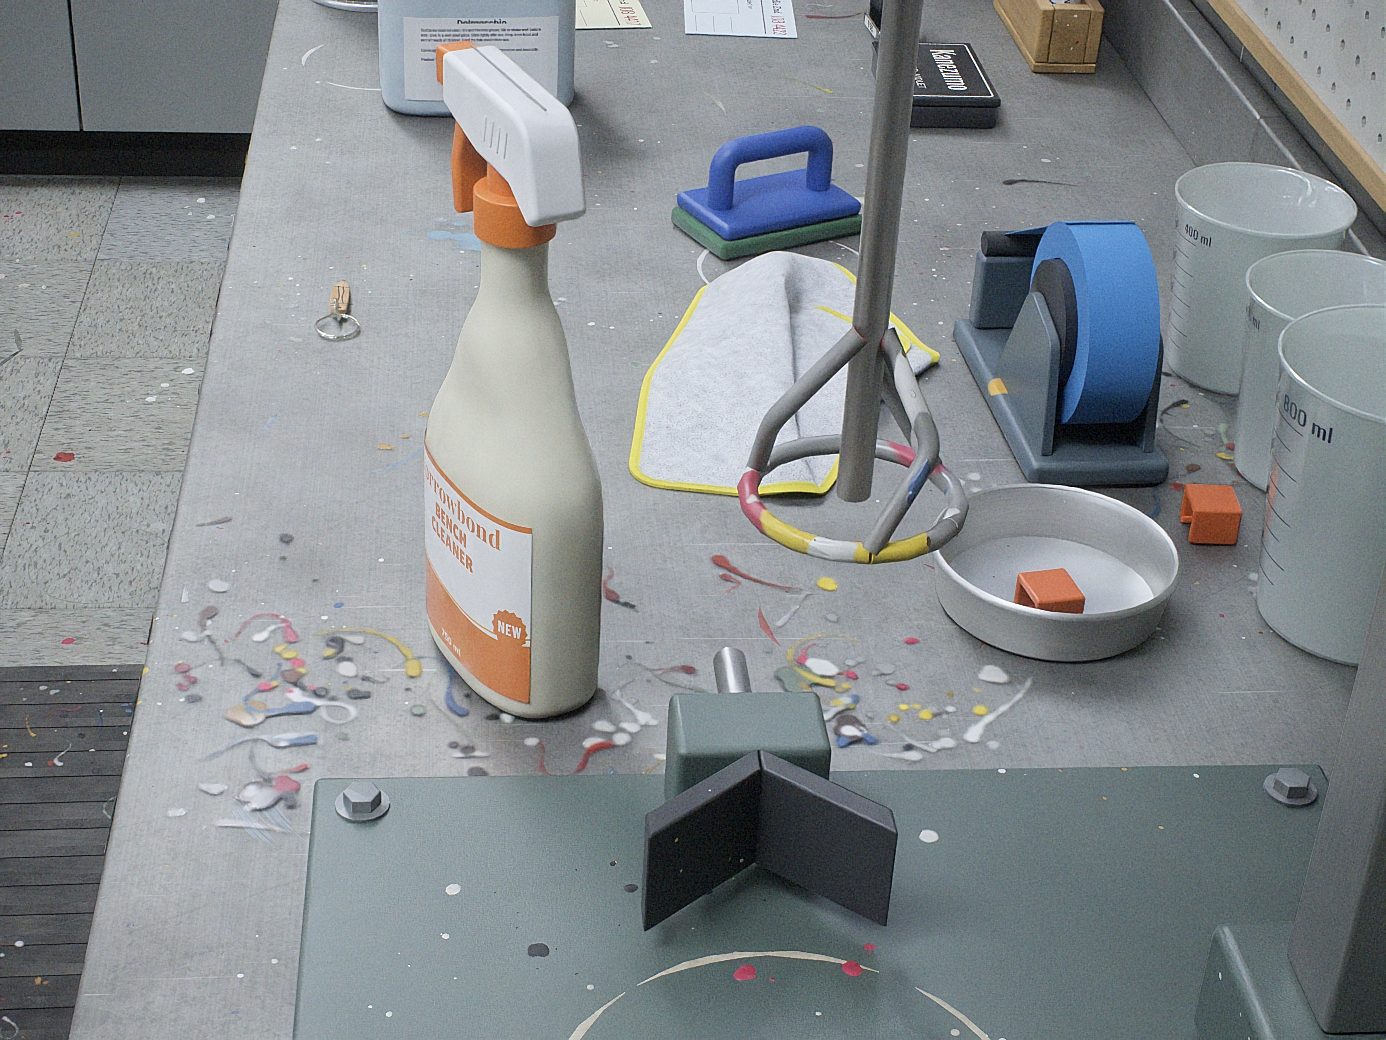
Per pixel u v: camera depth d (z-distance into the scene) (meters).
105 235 3.407
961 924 0.857
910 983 0.829
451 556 0.964
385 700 0.979
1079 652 1.023
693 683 1.002
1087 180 1.512
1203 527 1.116
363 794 0.894
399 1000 0.808
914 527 1.123
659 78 1.633
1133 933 0.858
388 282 1.327
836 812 0.825
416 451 1.162
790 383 1.202
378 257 1.356
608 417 1.203
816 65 1.672
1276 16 1.381
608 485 1.143
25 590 2.593
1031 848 0.898
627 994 0.816
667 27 1.725
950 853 0.893
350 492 1.125
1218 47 1.526
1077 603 1.034
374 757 0.945
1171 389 1.262
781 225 1.384
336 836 0.883
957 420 1.219
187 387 3.019
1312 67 1.322
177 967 0.834
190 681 0.983
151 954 0.839
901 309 1.331
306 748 0.948
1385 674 0.691
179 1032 0.806
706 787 0.827
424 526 1.101
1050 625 1.013
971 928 0.856
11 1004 2.016
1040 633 1.017
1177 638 1.051
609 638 1.028
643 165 1.495
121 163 3.585
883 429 1.207
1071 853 0.896
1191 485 1.131
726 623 1.043
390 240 1.377
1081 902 0.872
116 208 3.491
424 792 0.908
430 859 0.874
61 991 2.035
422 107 1.539
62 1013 2.012
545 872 0.871
